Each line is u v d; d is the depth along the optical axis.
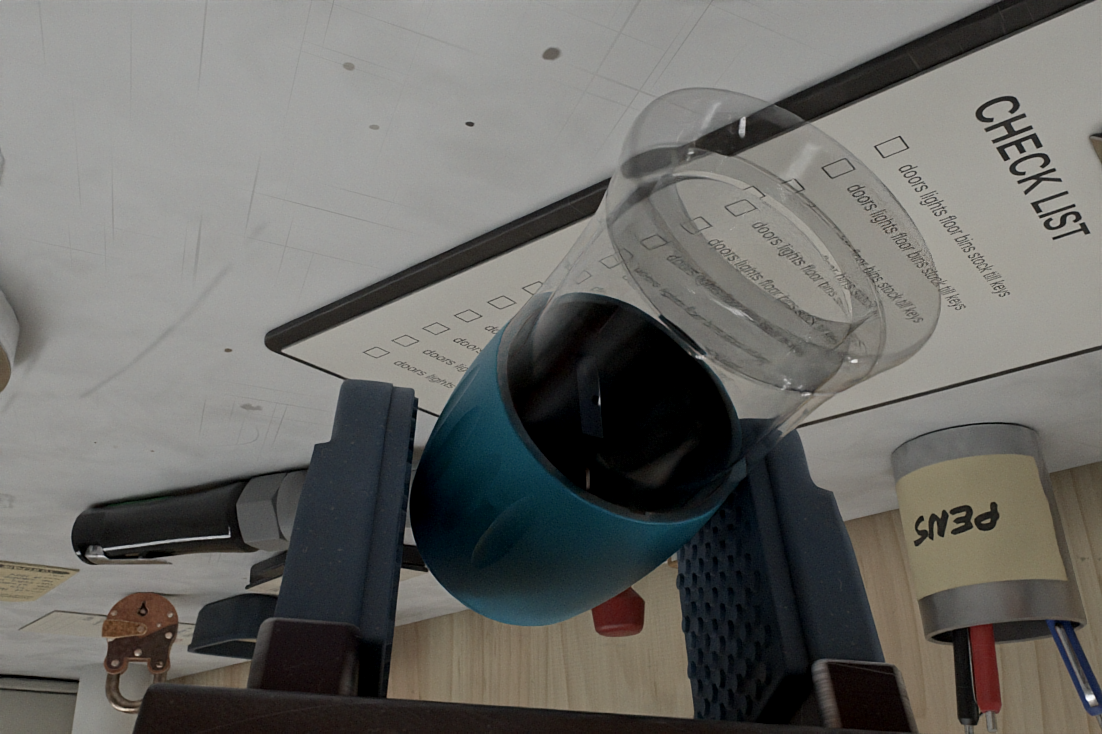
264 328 0.384
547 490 0.134
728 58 0.257
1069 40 0.249
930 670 0.594
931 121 0.276
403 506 0.138
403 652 0.916
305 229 0.323
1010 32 0.248
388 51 0.251
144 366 0.411
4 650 0.975
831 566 0.136
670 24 0.246
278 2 0.235
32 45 0.245
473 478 0.143
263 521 0.514
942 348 0.409
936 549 0.490
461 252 0.333
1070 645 0.481
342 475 0.135
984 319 0.387
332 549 0.126
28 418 0.456
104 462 0.511
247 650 0.848
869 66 0.259
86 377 0.418
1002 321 0.389
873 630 0.130
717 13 0.243
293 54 0.251
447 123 0.277
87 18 0.238
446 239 0.331
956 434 0.500
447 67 0.257
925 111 0.272
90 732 1.028
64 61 0.251
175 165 0.290
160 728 0.101
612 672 0.750
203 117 0.271
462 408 0.145
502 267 0.339
